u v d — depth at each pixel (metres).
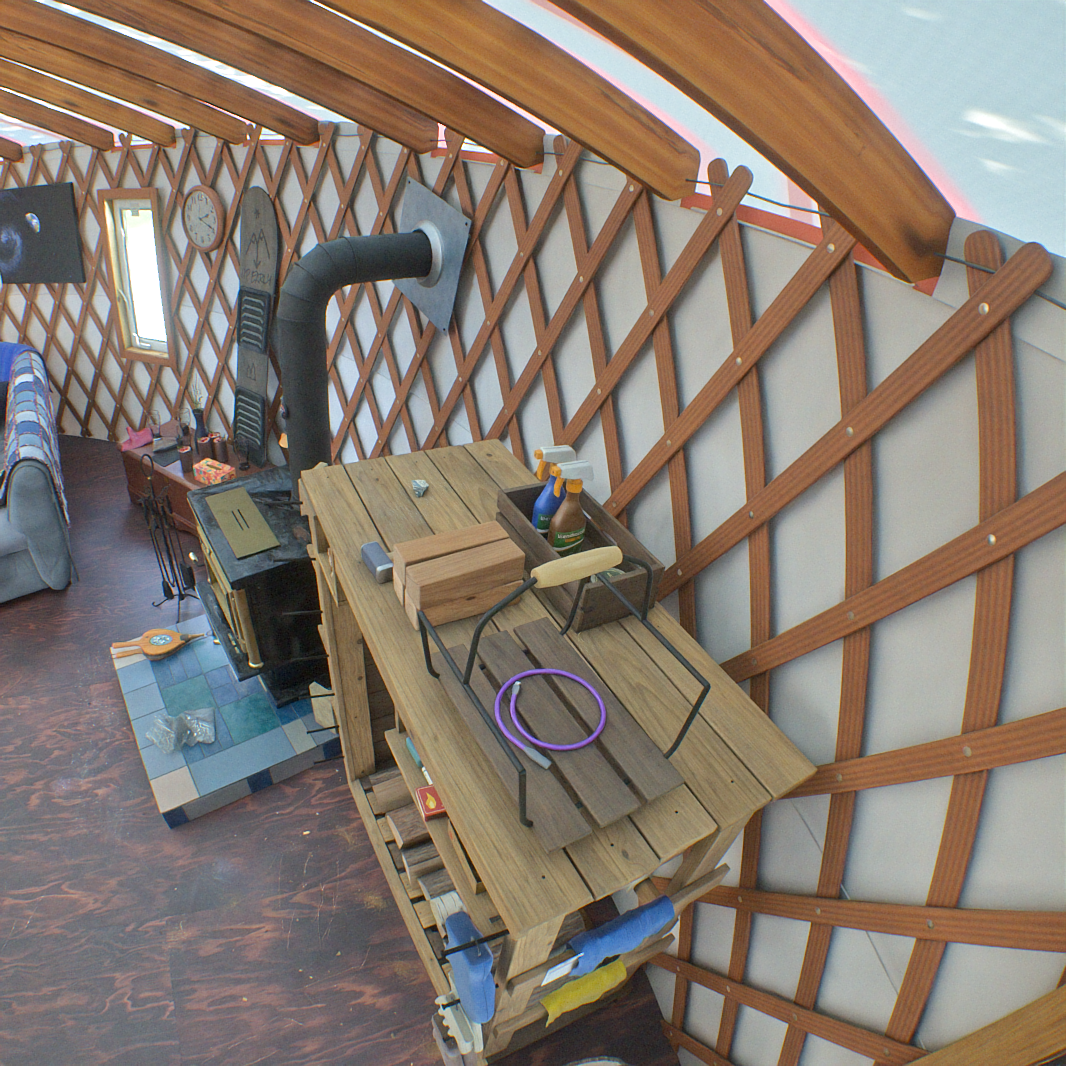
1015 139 0.428
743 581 1.313
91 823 2.039
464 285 2.169
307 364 2.042
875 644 0.973
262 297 3.066
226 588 2.142
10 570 2.766
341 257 1.924
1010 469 0.682
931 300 0.794
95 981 1.565
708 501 1.389
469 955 0.849
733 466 1.295
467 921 0.905
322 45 1.180
